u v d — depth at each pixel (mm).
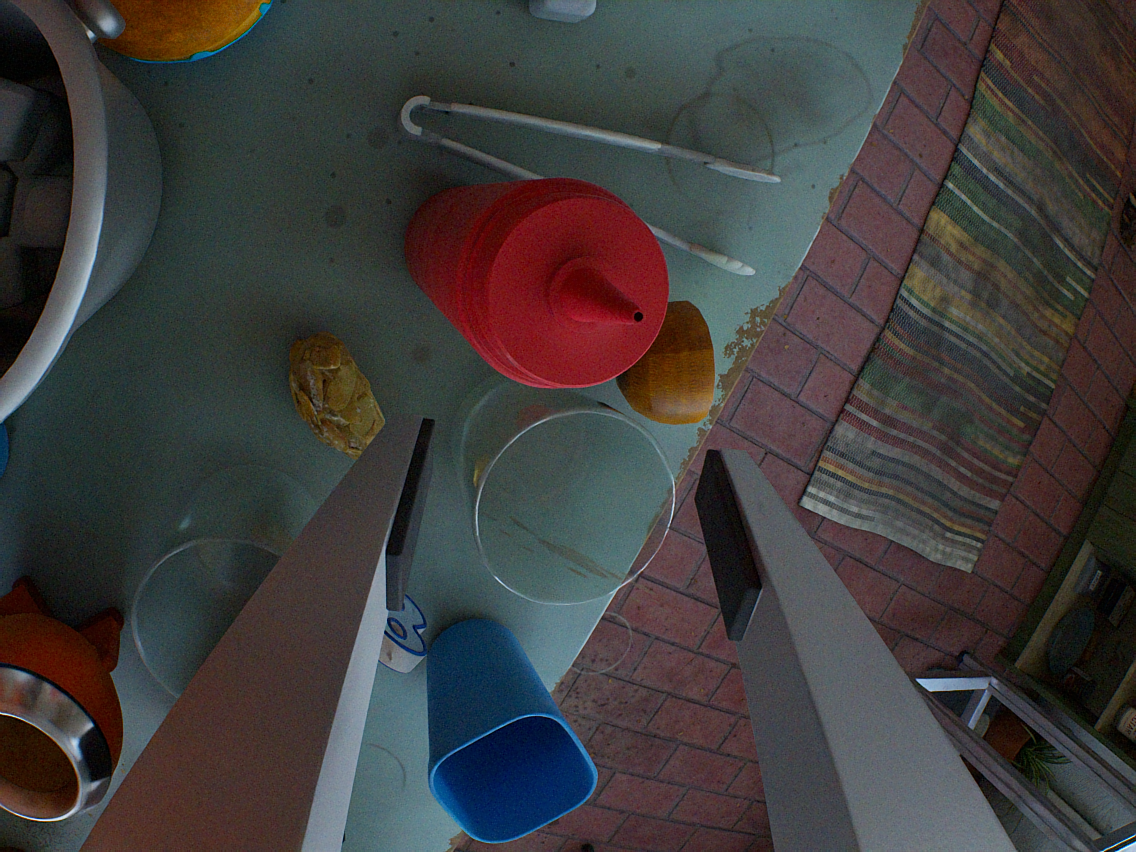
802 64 346
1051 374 1590
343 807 71
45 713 239
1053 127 1402
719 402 388
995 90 1330
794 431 1434
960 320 1466
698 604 1493
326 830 63
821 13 340
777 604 88
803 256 377
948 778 64
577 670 1467
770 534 100
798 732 76
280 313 319
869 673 78
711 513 114
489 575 383
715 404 388
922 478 1557
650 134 338
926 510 1586
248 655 70
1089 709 1777
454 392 351
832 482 1485
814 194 369
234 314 314
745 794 1714
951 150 1352
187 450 325
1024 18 1299
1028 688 1966
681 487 1403
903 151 1326
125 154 206
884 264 1385
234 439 329
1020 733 1837
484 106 316
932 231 1382
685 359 317
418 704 395
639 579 1437
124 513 324
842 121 361
